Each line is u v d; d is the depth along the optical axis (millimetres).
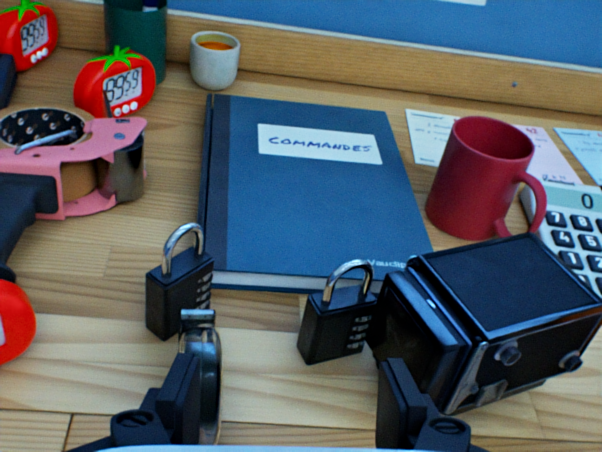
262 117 726
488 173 597
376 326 456
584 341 463
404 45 855
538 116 893
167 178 649
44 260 535
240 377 475
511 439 471
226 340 500
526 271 452
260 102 752
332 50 843
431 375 407
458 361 407
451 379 419
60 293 510
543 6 835
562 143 842
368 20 838
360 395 480
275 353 498
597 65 891
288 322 525
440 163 640
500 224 638
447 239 644
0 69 688
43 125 622
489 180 601
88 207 588
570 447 474
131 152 574
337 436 450
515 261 459
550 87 890
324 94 843
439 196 642
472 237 645
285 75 864
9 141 604
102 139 575
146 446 137
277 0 816
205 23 814
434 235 646
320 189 636
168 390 176
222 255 540
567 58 883
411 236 601
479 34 856
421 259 445
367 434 455
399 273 437
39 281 516
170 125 726
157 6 754
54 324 486
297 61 851
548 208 680
